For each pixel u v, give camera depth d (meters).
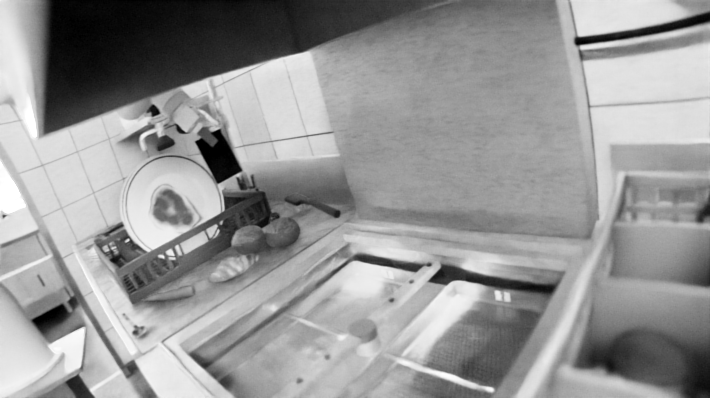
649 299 0.288
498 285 0.715
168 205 1.060
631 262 0.399
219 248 1.071
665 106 0.523
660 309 0.284
